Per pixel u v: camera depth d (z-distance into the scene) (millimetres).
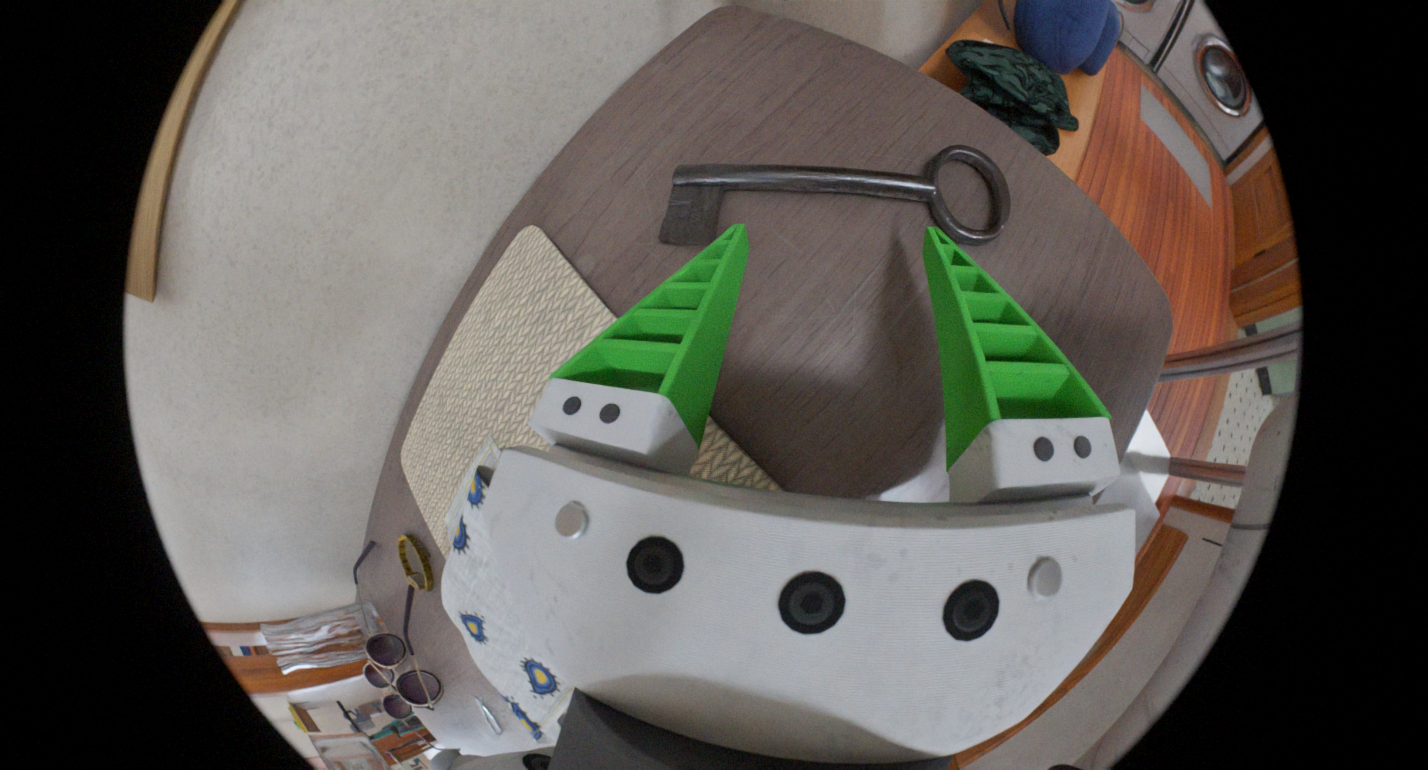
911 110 132
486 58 133
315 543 186
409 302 194
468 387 180
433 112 132
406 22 83
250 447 98
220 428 67
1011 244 111
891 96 136
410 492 200
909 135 131
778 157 148
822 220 138
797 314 135
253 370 95
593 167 181
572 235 176
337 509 208
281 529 135
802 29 157
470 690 160
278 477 130
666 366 82
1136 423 77
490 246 199
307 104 67
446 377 189
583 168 183
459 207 186
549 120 193
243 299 76
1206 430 335
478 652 139
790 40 158
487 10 111
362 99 93
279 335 110
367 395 198
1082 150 349
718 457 131
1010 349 63
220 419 67
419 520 193
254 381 97
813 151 144
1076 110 353
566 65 171
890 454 116
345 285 144
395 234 158
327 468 183
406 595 197
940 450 110
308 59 51
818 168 131
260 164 58
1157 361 75
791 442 128
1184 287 470
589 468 53
